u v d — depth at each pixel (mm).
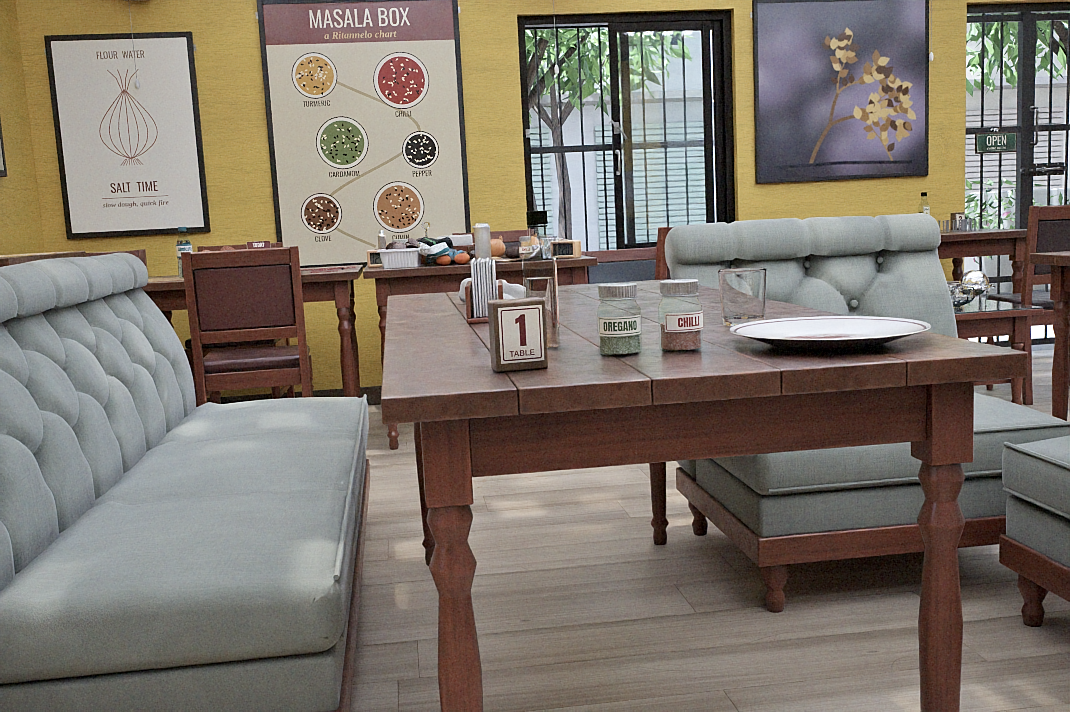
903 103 5640
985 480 2442
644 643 2306
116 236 5208
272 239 5330
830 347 1370
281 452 2451
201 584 1602
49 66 5061
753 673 2131
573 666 2207
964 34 5653
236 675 1611
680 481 3024
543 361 1355
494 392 1214
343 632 1658
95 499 2192
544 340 1352
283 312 3941
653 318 1917
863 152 5648
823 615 2411
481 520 3308
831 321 1566
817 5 5507
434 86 5310
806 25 5514
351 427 2823
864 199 5707
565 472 3866
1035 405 4637
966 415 1344
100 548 1774
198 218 5249
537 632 2397
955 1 5622
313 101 5244
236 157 5253
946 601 1381
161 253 5269
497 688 2122
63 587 1624
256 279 3891
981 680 2050
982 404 2621
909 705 1964
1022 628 2284
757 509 2390
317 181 5300
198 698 1608
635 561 2848
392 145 5323
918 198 5746
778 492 2373
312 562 1692
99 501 2147
